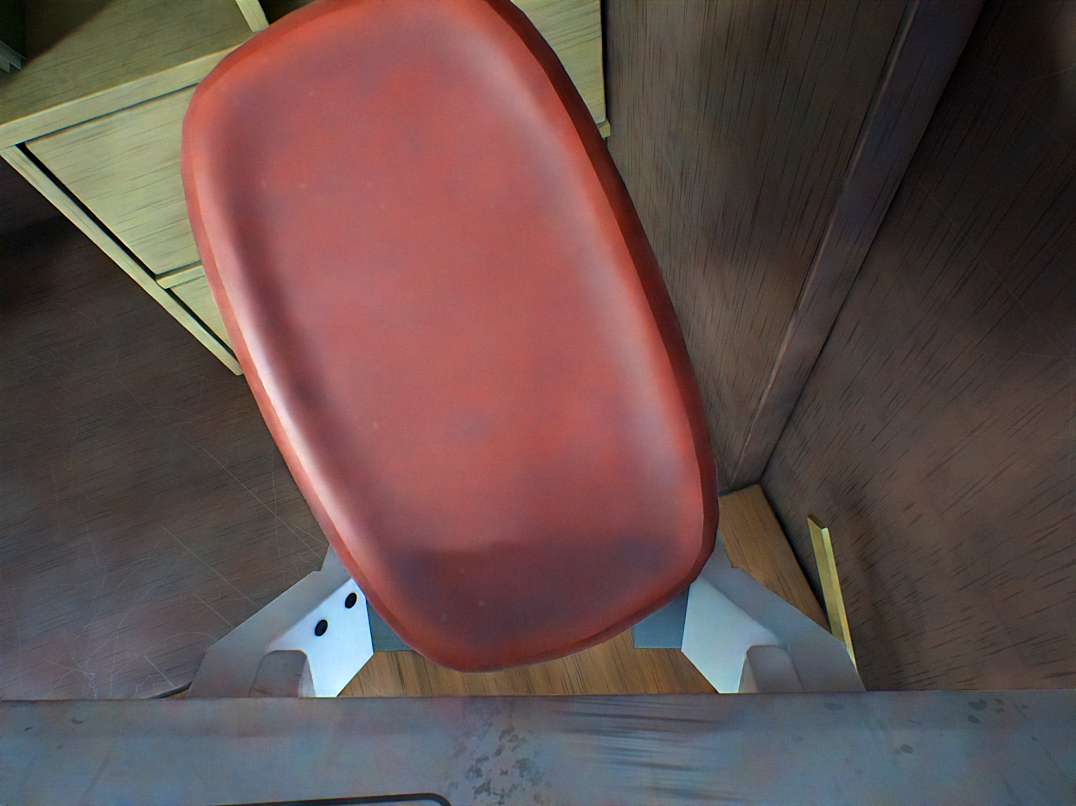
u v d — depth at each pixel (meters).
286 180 0.079
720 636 0.115
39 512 0.466
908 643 0.306
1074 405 0.170
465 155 0.079
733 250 0.289
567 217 0.080
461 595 0.086
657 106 0.317
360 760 0.078
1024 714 0.084
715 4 0.231
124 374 0.501
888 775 0.077
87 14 0.318
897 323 0.230
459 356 0.082
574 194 0.079
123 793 0.075
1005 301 0.180
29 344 0.520
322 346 0.082
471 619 0.086
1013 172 0.163
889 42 0.158
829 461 0.321
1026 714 0.084
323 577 0.115
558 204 0.080
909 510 0.265
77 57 0.307
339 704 0.085
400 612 0.085
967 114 0.171
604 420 0.083
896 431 0.255
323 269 0.080
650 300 0.082
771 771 0.077
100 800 0.075
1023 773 0.077
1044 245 0.162
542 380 0.083
